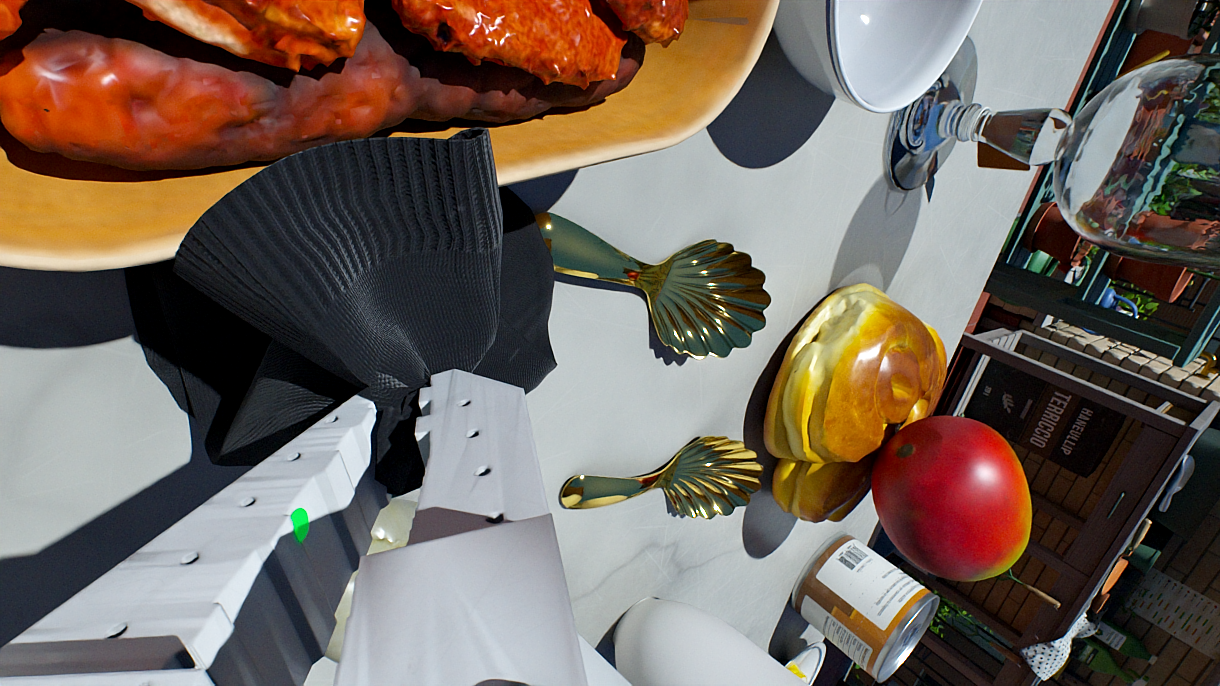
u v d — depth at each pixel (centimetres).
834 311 32.5
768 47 23.1
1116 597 266.0
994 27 32.6
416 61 11.9
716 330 26.3
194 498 17.0
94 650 6.3
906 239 36.5
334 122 11.3
